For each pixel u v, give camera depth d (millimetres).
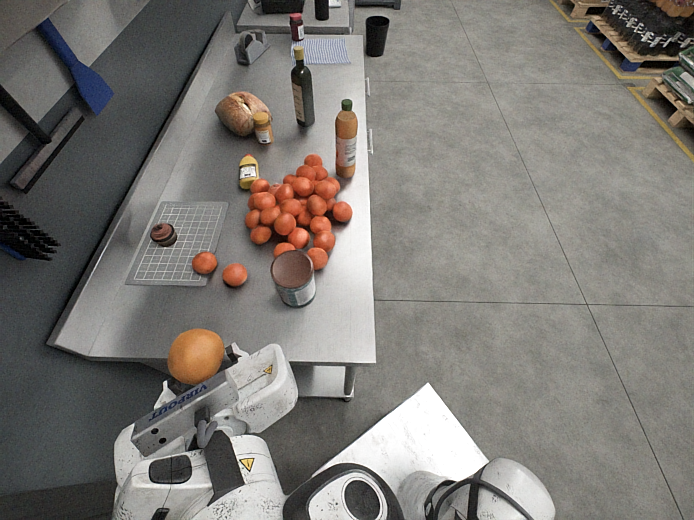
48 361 662
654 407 1475
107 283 773
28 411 622
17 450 602
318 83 1365
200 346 382
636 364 1583
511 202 2189
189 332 397
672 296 1793
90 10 754
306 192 893
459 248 1973
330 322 764
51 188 662
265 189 958
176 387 389
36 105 627
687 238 2021
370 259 865
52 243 613
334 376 1358
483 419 1445
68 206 703
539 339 1653
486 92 2960
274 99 1296
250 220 874
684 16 2773
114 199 844
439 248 1972
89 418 774
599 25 3472
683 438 1406
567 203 2185
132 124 909
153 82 1005
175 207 964
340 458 774
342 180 1035
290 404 355
